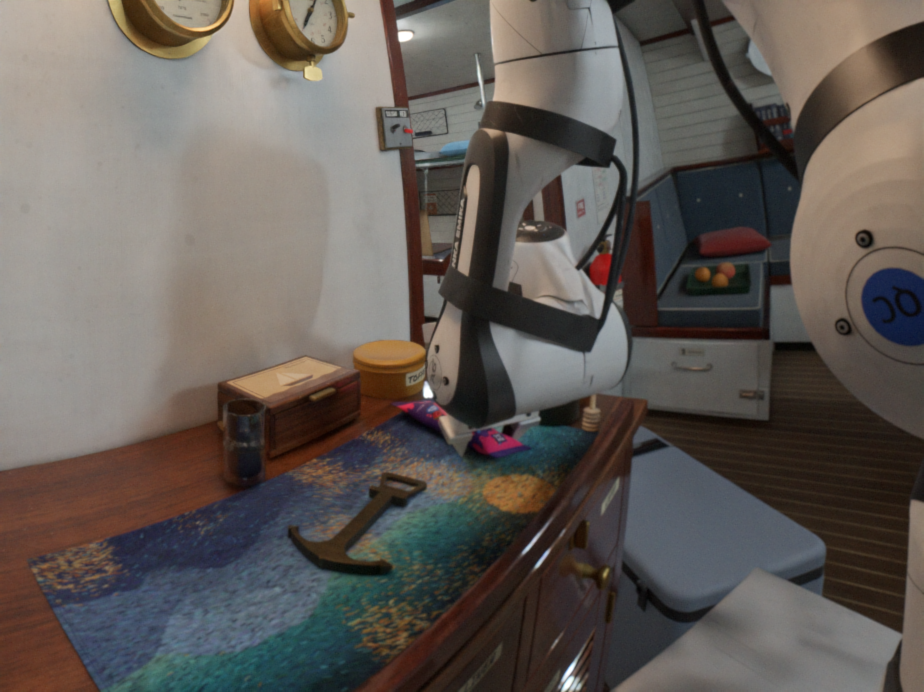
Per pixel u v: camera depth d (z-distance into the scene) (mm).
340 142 876
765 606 114
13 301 546
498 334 304
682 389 1153
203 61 779
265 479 443
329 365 616
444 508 335
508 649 207
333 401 547
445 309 356
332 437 521
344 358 747
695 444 951
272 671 189
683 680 101
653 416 1204
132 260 632
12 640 218
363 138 910
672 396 1175
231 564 307
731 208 1835
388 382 614
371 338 788
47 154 623
